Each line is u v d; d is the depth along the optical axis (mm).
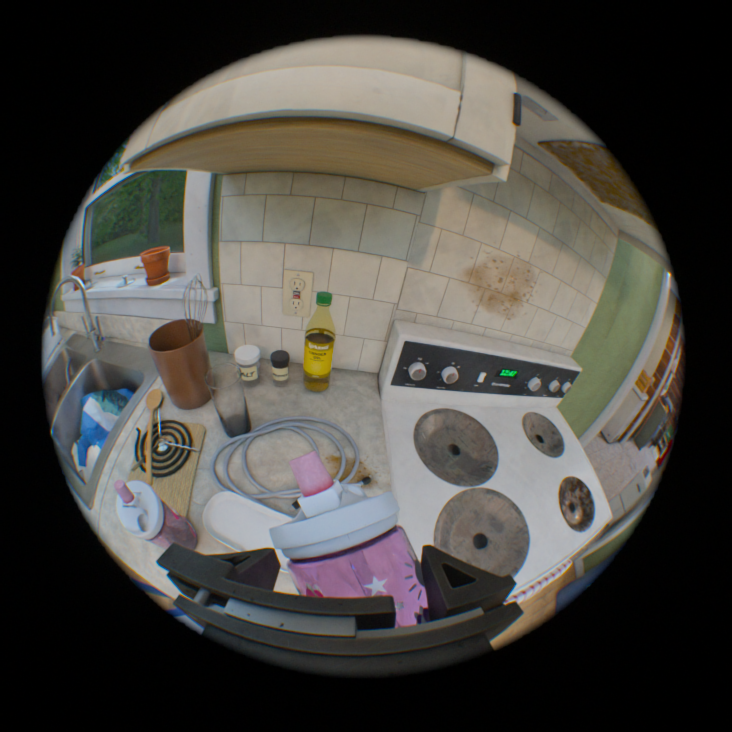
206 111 80
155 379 460
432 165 189
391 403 614
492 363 560
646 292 481
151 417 352
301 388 568
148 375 461
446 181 244
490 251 475
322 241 459
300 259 479
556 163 300
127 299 461
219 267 475
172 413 405
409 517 365
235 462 369
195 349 383
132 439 312
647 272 418
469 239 460
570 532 297
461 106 98
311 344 488
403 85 89
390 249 475
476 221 434
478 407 657
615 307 552
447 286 530
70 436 239
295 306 537
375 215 431
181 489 283
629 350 695
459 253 481
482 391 620
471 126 110
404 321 568
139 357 499
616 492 1092
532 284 520
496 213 418
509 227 435
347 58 69
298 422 469
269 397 522
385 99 100
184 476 304
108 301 446
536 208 396
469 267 501
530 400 674
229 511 286
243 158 222
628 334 632
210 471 331
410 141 138
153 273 449
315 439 457
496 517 387
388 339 613
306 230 442
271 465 385
